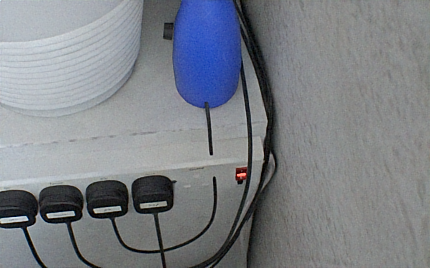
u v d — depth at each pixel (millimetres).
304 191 574
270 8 651
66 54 557
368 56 366
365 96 378
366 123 381
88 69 589
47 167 642
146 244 870
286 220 679
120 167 644
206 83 611
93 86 618
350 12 391
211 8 557
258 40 746
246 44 717
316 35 478
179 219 818
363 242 411
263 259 886
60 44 538
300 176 585
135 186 650
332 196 478
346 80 413
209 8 557
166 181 654
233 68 616
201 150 659
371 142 376
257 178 690
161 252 787
